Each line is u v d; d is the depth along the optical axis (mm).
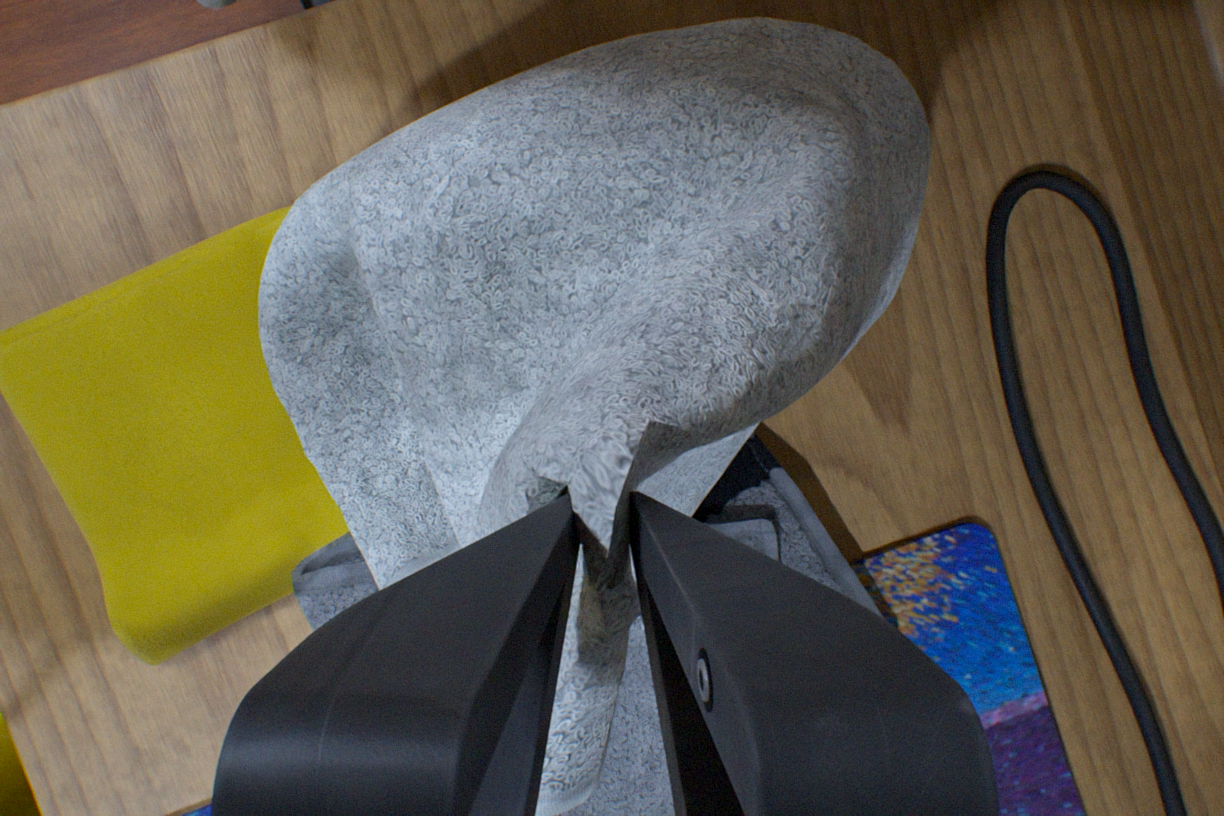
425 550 299
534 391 236
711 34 232
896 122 238
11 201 315
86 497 313
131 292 313
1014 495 355
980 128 349
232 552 315
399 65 326
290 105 323
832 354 191
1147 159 336
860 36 343
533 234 222
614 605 136
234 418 319
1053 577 358
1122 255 348
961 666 351
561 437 139
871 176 213
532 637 99
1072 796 357
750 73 217
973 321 351
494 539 114
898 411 349
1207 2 293
